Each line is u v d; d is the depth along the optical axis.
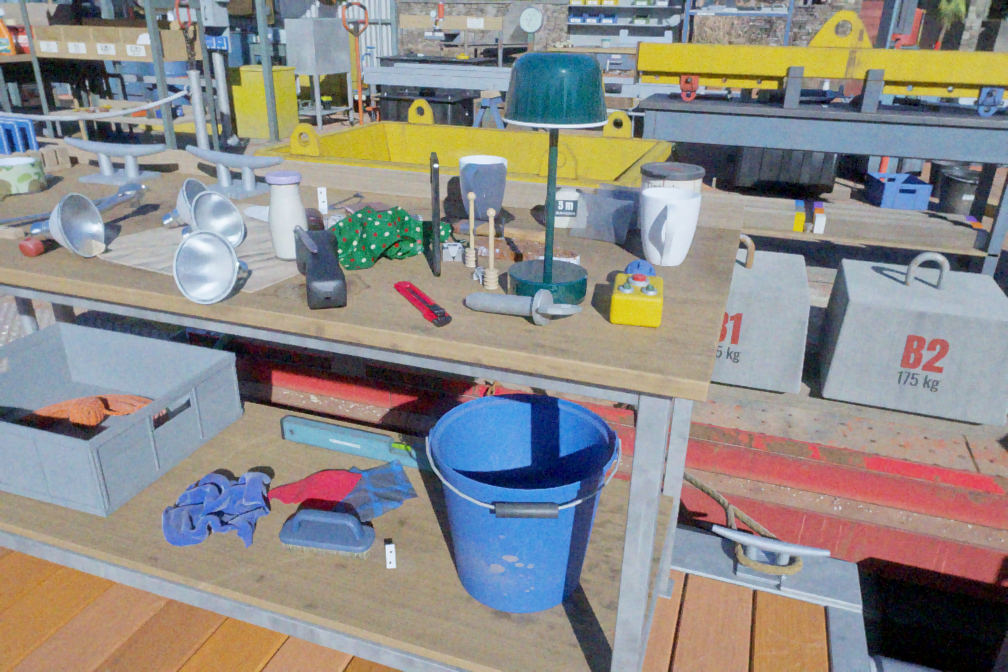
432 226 1.069
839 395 2.272
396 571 1.285
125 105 4.981
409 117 3.271
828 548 2.076
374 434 1.603
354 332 0.887
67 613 1.521
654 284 0.921
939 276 2.275
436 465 1.554
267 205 1.423
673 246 1.096
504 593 1.178
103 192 1.495
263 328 0.988
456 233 1.267
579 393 0.865
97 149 1.584
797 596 1.606
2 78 4.498
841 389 2.264
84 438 1.648
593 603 1.224
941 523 2.012
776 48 3.150
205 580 1.256
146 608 1.537
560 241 1.234
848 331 2.204
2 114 1.862
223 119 6.707
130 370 1.820
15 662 1.408
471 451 1.308
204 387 1.618
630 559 0.927
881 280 2.355
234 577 1.264
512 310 0.899
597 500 1.168
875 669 1.441
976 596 1.985
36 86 8.243
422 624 1.175
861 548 2.043
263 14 6.650
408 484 1.519
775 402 2.407
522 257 1.122
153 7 4.198
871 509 2.064
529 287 0.940
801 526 2.079
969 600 2.101
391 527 1.395
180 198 1.199
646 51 3.324
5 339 2.747
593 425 1.255
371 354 0.945
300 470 1.563
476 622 1.181
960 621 2.134
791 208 3.532
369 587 1.248
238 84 7.094
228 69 7.065
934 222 3.346
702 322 0.914
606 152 3.024
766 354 2.296
